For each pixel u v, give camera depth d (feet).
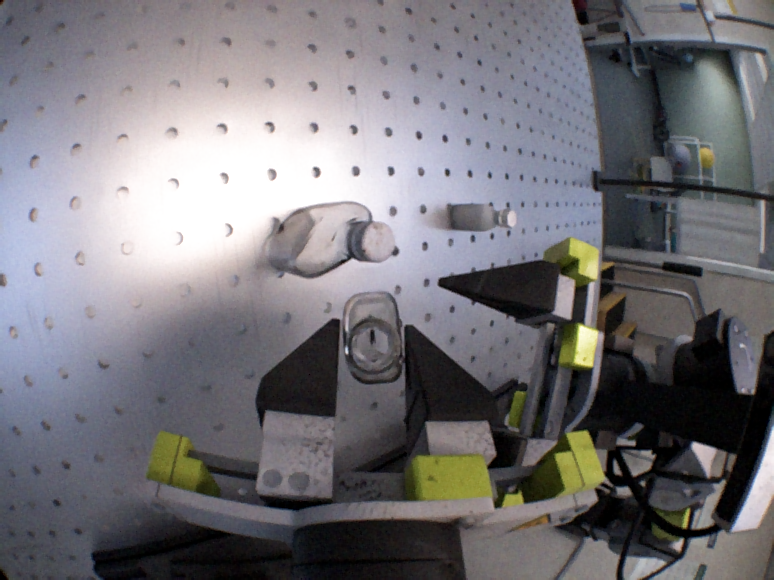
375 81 1.291
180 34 0.785
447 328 1.761
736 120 13.309
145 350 0.946
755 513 0.171
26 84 0.448
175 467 0.307
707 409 0.362
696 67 14.474
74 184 0.691
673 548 0.620
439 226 1.625
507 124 1.869
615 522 0.947
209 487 0.338
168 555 0.820
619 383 0.558
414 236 1.539
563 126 2.338
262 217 1.115
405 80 1.381
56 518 0.609
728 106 13.476
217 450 1.098
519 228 2.056
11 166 0.504
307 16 1.047
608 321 8.534
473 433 0.368
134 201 0.837
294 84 1.090
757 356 5.956
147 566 0.752
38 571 0.396
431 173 1.549
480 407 0.383
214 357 1.071
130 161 0.802
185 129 0.894
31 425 0.611
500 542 6.141
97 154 0.723
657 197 10.361
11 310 0.574
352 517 0.259
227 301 1.080
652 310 9.100
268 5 0.942
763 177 10.251
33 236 0.616
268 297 1.171
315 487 0.303
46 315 0.674
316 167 1.215
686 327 8.155
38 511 0.548
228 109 0.968
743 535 3.016
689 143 17.370
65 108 0.600
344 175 1.283
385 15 1.253
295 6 1.006
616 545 0.882
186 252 0.971
